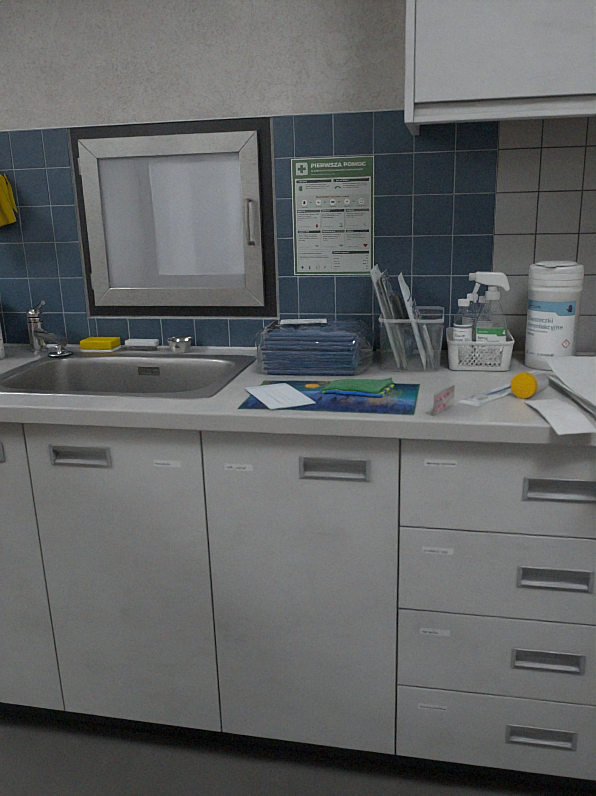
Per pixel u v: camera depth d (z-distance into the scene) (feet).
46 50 6.007
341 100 5.640
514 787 5.105
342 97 5.632
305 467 4.584
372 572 4.649
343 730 5.057
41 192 6.351
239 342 6.370
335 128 5.685
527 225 5.595
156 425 4.594
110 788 5.199
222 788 5.173
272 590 4.846
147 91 5.932
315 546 4.681
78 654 5.362
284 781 5.220
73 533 5.053
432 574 4.563
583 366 4.921
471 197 5.622
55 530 5.078
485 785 5.131
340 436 4.359
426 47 4.439
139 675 5.298
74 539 5.066
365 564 4.642
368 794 5.084
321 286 6.072
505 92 4.419
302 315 6.179
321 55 5.575
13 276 6.645
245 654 5.044
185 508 4.803
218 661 5.111
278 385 5.046
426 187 5.670
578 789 5.055
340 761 5.391
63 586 5.207
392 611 4.701
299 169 5.829
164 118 5.966
